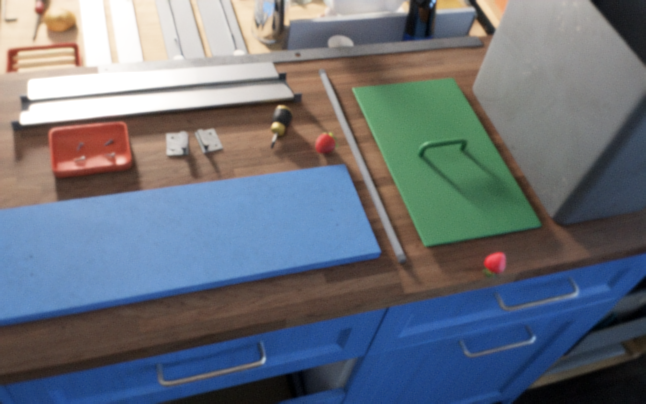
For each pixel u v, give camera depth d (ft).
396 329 3.768
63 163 3.579
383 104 4.220
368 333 3.692
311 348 3.701
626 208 3.896
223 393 5.409
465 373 5.027
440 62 4.658
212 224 3.405
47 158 3.601
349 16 5.147
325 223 3.517
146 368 3.201
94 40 4.888
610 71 3.186
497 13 5.852
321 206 3.588
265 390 5.477
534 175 3.939
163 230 3.338
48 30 4.937
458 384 5.224
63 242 3.209
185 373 3.462
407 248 3.568
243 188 3.588
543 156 3.824
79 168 3.500
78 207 3.352
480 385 5.451
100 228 3.292
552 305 4.234
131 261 3.197
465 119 4.242
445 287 3.455
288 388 5.517
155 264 3.206
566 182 3.655
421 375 4.734
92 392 3.317
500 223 3.720
